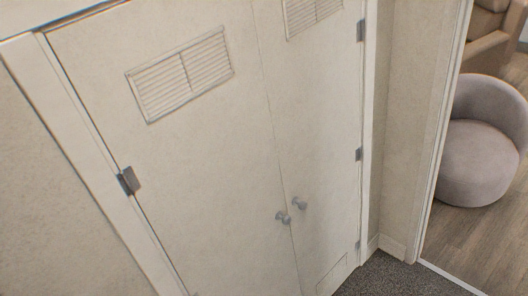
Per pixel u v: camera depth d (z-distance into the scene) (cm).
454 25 168.3
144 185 117.0
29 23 77.8
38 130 88.6
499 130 328.0
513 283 285.2
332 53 159.3
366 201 247.1
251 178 153.7
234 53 121.6
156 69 104.0
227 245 160.2
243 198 155.2
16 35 77.3
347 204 231.8
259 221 170.3
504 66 461.7
